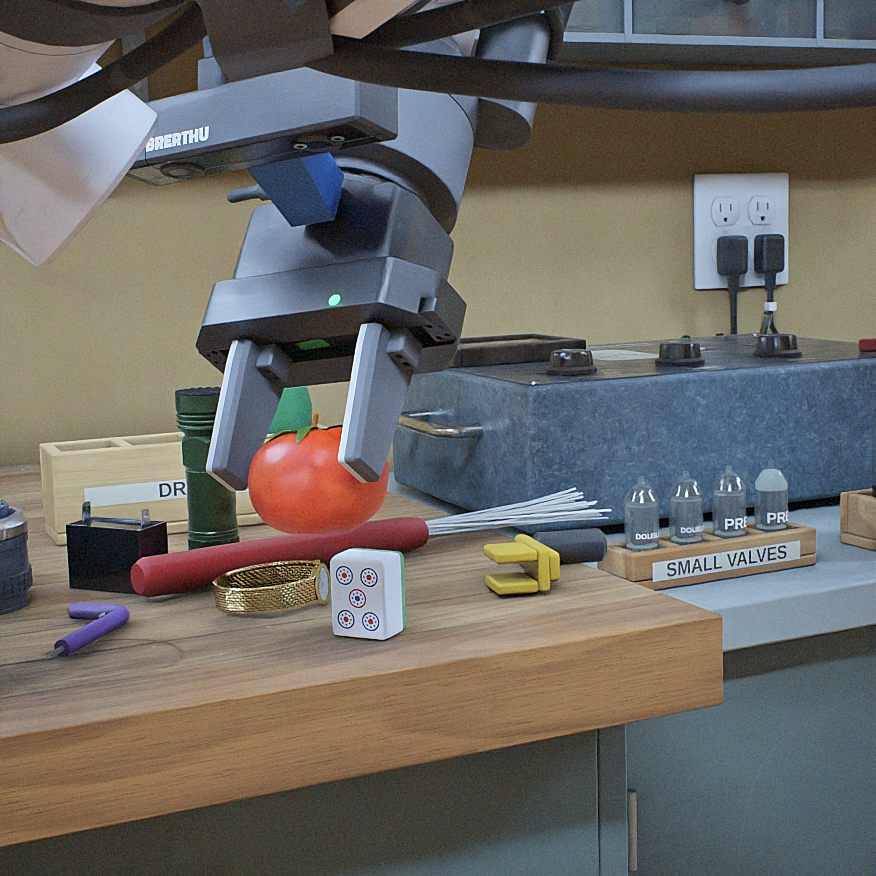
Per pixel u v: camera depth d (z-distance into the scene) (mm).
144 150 621
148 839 671
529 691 696
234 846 689
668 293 1535
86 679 666
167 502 964
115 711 620
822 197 1604
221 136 601
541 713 700
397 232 631
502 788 747
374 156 655
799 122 1580
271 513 619
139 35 1273
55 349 1279
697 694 737
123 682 659
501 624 733
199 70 626
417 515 1006
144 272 1304
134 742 618
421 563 867
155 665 684
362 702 660
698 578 961
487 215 1438
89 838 660
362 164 655
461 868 742
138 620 761
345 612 715
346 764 660
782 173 1573
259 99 593
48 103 395
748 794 962
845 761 994
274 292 640
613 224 1498
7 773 597
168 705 626
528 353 1228
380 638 709
